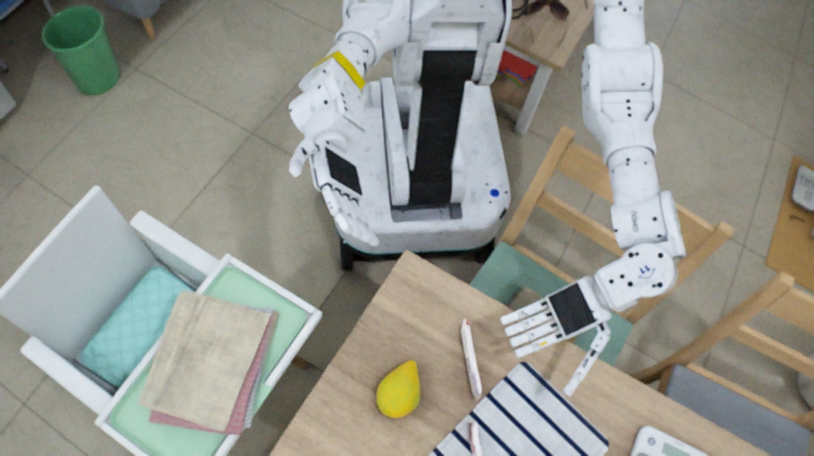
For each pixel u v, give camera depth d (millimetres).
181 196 2059
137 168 2098
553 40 1914
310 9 2513
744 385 1892
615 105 998
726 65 2566
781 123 2437
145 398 1033
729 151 2339
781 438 1363
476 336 1139
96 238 1154
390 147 1637
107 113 2197
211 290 1138
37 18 2402
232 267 1152
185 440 1009
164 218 2016
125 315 1272
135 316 1273
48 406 1699
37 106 2191
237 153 2156
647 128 971
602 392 1105
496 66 1262
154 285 1310
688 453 1038
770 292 1144
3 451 1625
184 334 1080
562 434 1061
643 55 977
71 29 2133
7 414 1675
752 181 2280
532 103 2111
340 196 852
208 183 2092
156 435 1008
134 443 1002
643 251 882
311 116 929
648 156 955
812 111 2490
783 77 2569
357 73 1033
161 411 1018
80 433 1674
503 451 1041
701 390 1410
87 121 2175
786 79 2566
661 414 1093
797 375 1920
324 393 1069
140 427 1012
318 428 1040
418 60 1252
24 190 2023
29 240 1938
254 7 2498
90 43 2009
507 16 1152
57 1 2453
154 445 1000
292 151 2177
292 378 1805
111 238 1193
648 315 1985
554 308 983
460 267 2016
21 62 2286
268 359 1087
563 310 975
